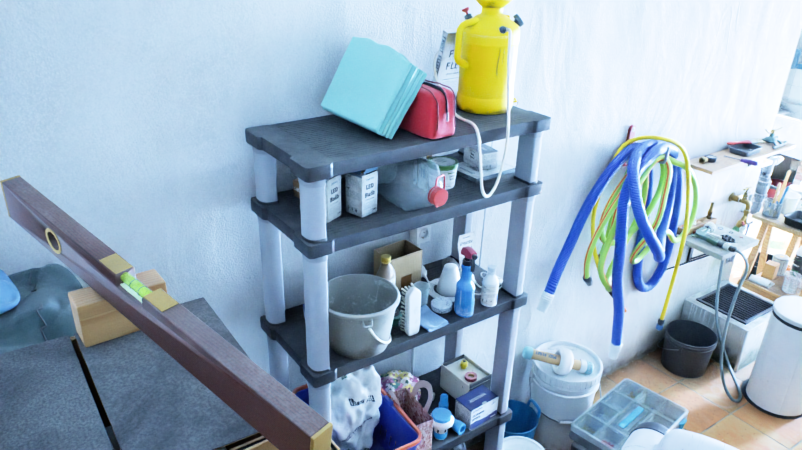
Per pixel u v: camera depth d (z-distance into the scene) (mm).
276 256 2141
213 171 2032
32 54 1643
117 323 846
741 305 4070
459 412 2639
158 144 1903
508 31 2008
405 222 1985
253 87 1999
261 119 2055
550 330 3435
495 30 2051
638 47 2951
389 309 2026
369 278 2208
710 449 1328
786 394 3571
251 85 1993
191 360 727
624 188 2964
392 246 2507
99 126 1791
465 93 2171
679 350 3857
